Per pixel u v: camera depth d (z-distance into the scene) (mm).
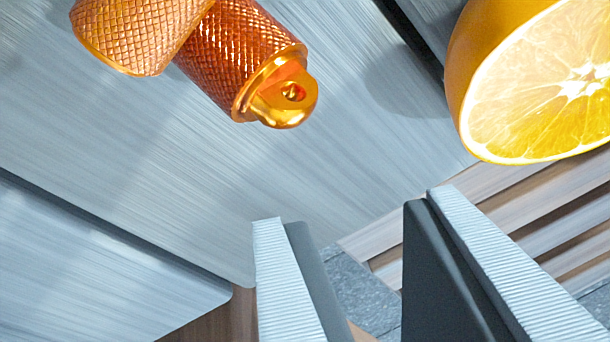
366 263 647
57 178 209
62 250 236
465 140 194
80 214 232
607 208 671
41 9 162
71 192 215
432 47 215
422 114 236
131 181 220
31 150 197
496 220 618
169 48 149
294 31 192
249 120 169
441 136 249
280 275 54
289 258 56
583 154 593
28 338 274
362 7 192
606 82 191
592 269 783
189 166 222
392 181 262
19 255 232
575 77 185
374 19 197
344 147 238
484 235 56
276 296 52
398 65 214
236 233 258
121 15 141
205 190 234
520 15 163
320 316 52
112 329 287
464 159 264
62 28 168
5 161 197
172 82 193
